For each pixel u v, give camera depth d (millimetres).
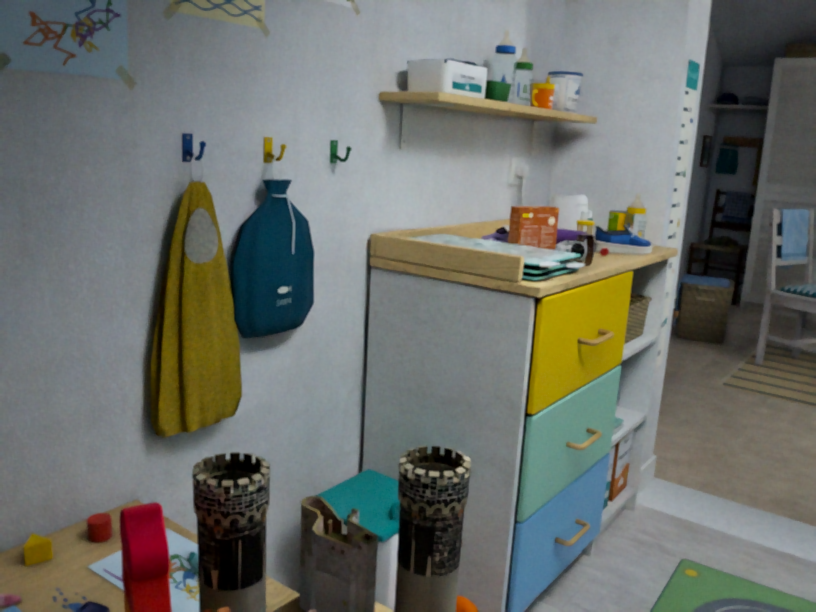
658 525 2266
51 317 1110
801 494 2518
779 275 5450
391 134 1706
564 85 2158
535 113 1907
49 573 1039
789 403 3484
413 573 762
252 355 1469
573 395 1682
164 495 1347
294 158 1469
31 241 1064
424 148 1821
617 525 2255
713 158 6205
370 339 1735
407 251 1624
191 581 1044
